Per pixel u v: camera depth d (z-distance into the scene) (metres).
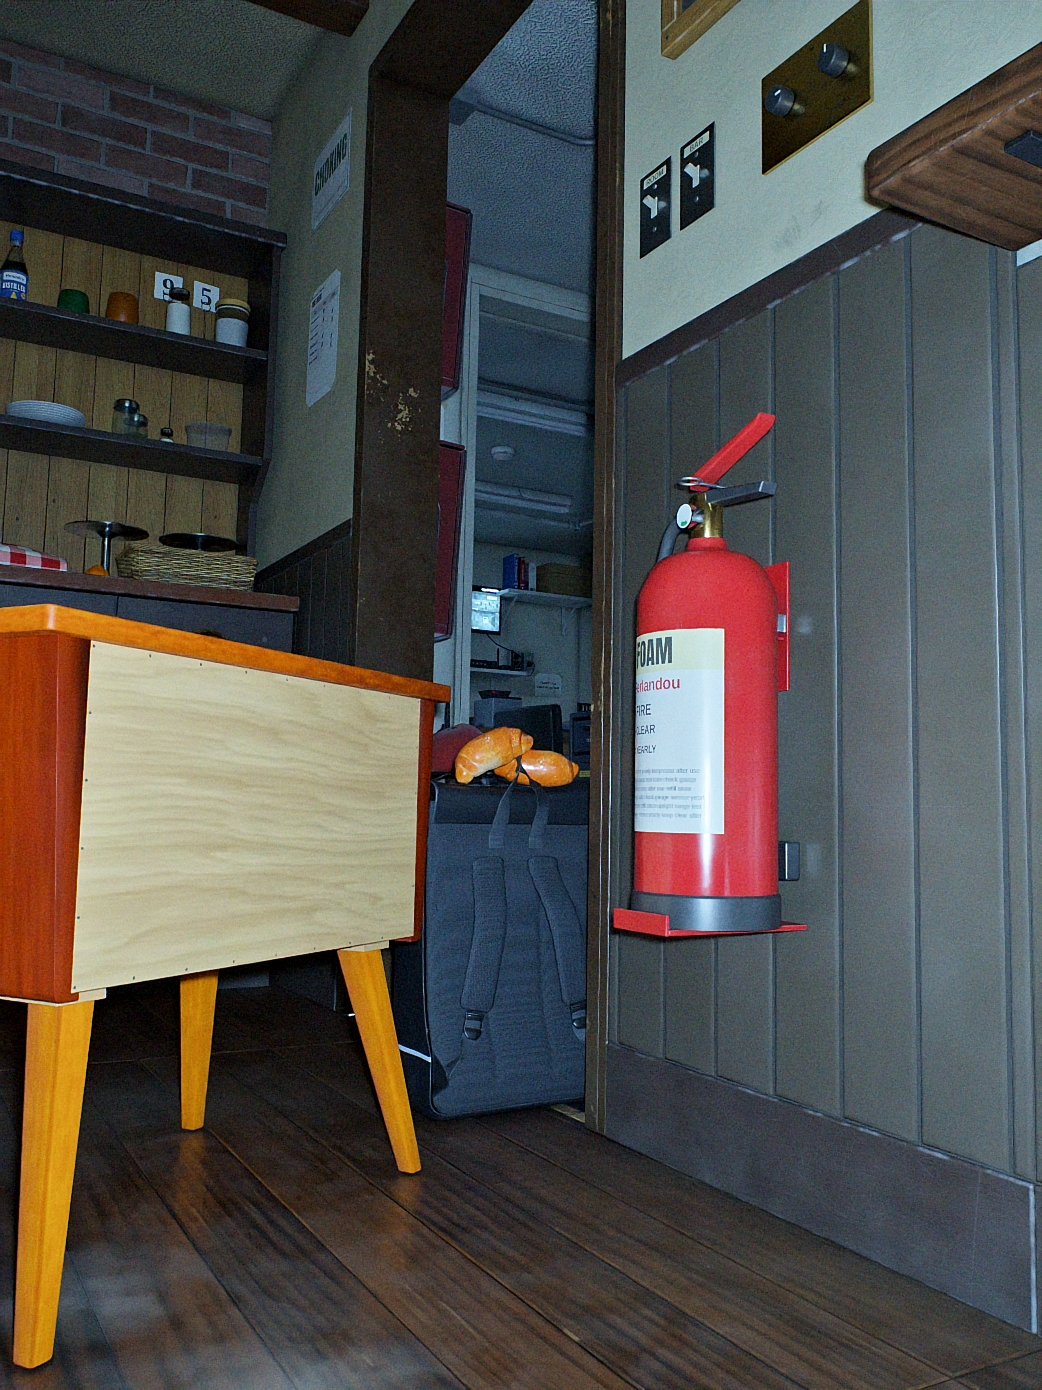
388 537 2.437
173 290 2.899
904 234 1.135
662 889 1.129
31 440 2.775
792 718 1.230
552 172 3.056
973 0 1.093
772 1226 1.172
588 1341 0.910
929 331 1.100
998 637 1.011
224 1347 0.887
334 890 1.202
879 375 1.154
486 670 6.989
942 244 1.093
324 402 2.702
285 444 2.953
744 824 1.120
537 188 3.137
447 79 2.513
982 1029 0.996
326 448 2.667
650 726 1.159
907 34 1.165
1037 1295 0.931
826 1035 1.156
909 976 1.070
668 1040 1.381
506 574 7.283
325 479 2.659
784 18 1.335
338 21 2.656
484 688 7.271
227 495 3.112
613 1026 1.483
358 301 2.544
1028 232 0.975
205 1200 1.216
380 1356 0.878
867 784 1.132
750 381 1.329
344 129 2.701
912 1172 1.049
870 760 1.130
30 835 0.893
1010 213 0.945
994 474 1.026
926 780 1.068
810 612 1.217
